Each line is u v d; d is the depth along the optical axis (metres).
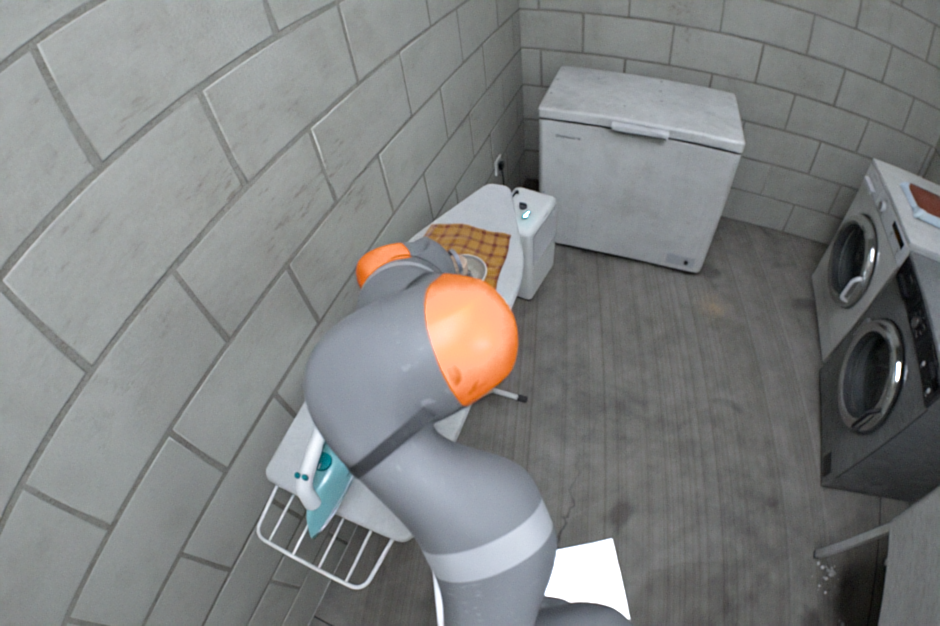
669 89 1.887
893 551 0.836
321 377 0.413
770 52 1.653
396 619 1.462
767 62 1.699
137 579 0.716
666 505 1.591
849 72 1.493
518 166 2.682
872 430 1.218
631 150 1.843
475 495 0.400
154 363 0.720
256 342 0.974
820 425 1.647
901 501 1.325
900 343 1.126
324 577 1.520
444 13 1.363
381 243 1.398
